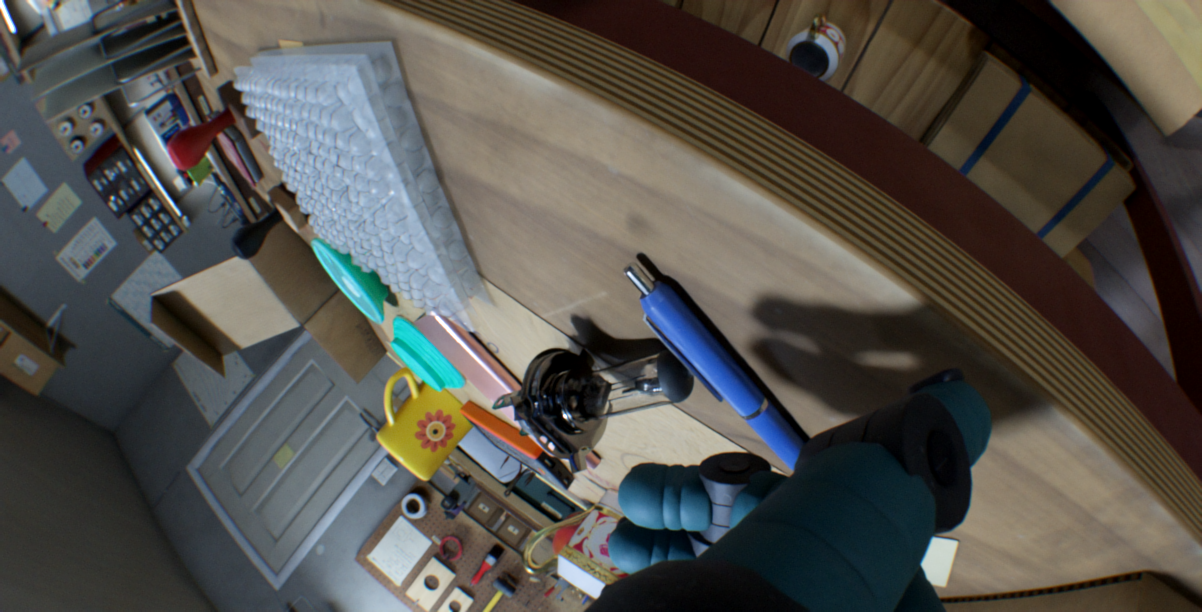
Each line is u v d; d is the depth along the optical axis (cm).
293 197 32.9
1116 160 37.9
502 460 130.2
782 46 58.2
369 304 30.3
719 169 9.2
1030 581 13.3
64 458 89.6
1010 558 12.9
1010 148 44.6
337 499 178.9
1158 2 20.5
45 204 79.7
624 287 14.1
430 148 14.7
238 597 135.4
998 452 9.9
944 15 42.7
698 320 12.8
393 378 46.5
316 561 160.3
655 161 9.9
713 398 16.0
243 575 142.5
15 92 48.1
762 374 13.4
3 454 49.3
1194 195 46.5
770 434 13.8
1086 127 39.3
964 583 16.5
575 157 11.2
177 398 174.1
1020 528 11.4
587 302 16.1
